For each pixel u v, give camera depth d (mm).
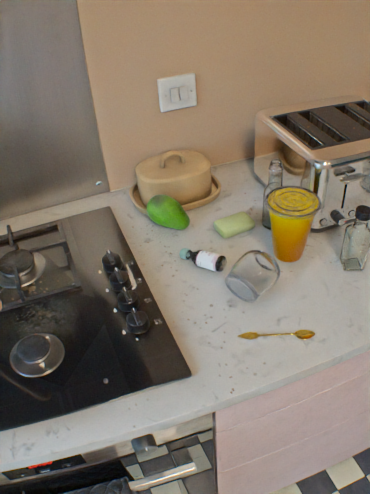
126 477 792
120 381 753
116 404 728
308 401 913
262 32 1034
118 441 701
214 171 1220
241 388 741
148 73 1010
